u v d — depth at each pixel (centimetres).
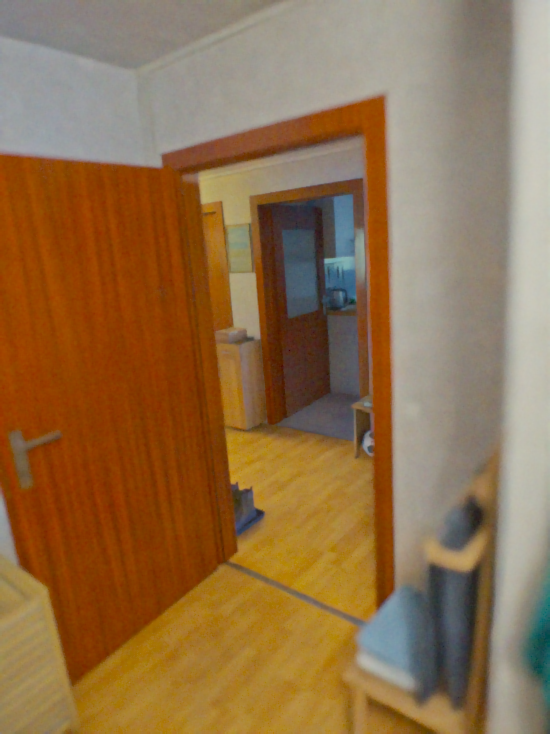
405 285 159.7
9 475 162.1
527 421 75.2
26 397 164.8
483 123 134.1
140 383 203.7
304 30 160.0
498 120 131.6
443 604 102.0
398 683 128.7
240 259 436.4
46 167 163.3
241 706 176.1
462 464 162.0
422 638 109.0
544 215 67.2
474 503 129.6
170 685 187.1
